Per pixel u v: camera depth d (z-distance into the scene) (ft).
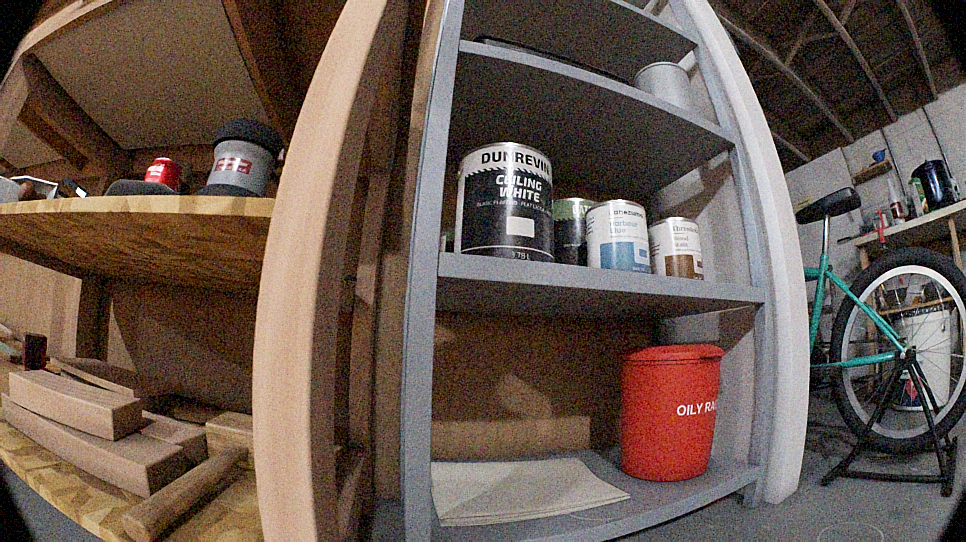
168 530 0.491
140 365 1.777
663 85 2.107
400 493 2.072
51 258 1.047
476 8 2.236
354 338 2.032
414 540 1.074
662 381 1.793
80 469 0.464
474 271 1.337
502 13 2.282
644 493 1.561
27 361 0.675
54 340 1.421
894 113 3.291
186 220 0.680
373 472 2.162
